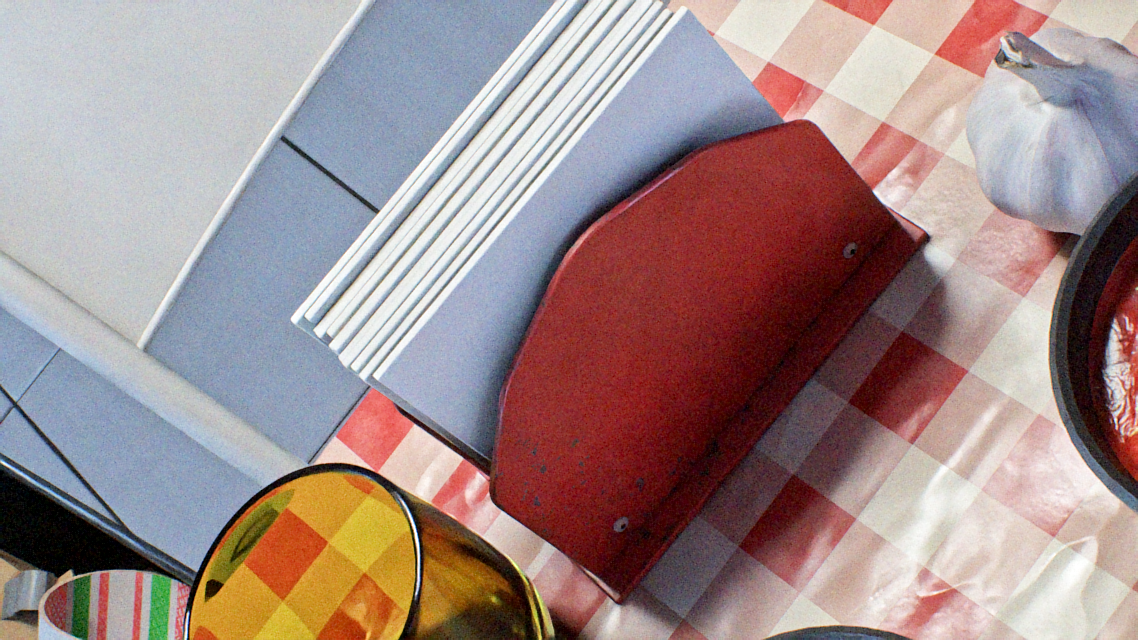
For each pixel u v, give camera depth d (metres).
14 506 1.237
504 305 0.538
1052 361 0.488
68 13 0.866
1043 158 0.539
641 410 0.575
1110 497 0.534
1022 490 0.547
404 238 0.542
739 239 0.564
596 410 0.564
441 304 0.525
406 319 0.530
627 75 0.526
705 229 0.554
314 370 1.763
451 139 0.549
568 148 0.526
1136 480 0.476
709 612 0.580
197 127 0.891
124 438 1.848
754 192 0.559
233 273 1.868
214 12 0.888
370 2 0.909
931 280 0.590
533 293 0.542
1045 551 0.537
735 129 0.557
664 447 0.589
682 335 0.570
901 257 0.595
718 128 0.553
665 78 0.532
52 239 0.871
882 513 0.566
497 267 0.530
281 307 1.817
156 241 0.889
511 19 1.825
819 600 0.564
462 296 0.528
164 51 0.882
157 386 0.884
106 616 1.070
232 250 1.882
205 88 0.891
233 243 1.885
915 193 0.606
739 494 0.592
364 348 0.532
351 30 0.908
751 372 0.595
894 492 0.567
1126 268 0.504
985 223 0.589
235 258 1.875
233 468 1.762
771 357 0.597
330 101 1.901
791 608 0.568
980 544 0.547
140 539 1.056
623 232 0.537
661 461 0.591
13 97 0.861
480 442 0.558
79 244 0.876
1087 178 0.536
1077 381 0.489
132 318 0.887
